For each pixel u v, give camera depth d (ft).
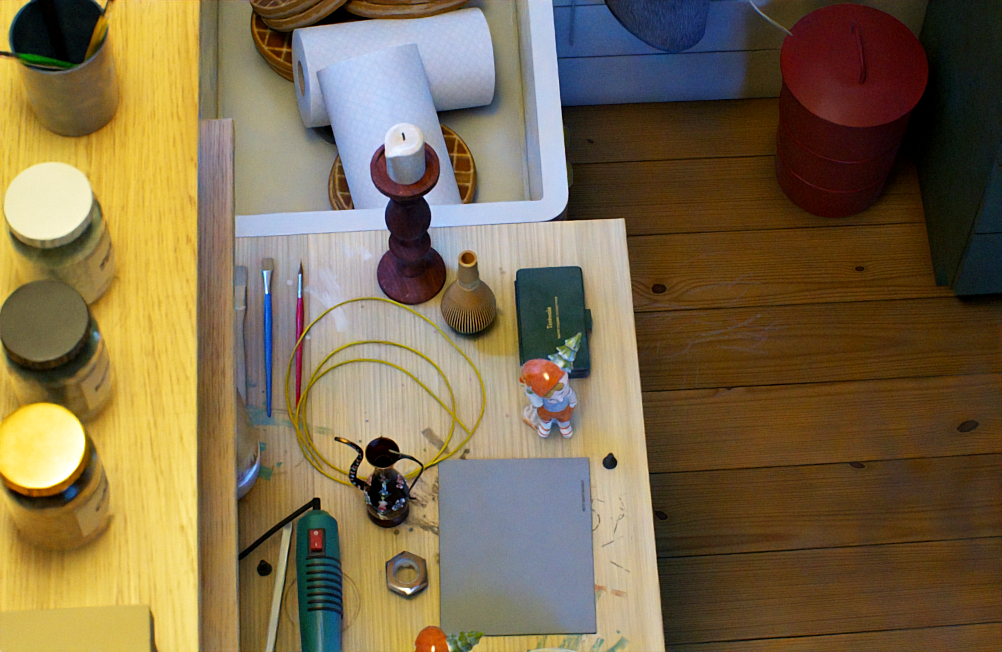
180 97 6.264
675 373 11.759
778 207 12.201
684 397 11.696
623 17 11.061
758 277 12.010
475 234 8.717
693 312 11.917
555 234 8.718
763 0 11.700
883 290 11.977
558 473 8.264
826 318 11.903
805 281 12.000
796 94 11.327
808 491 11.463
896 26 11.504
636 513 8.205
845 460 11.538
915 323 11.891
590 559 8.115
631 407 8.393
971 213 11.089
